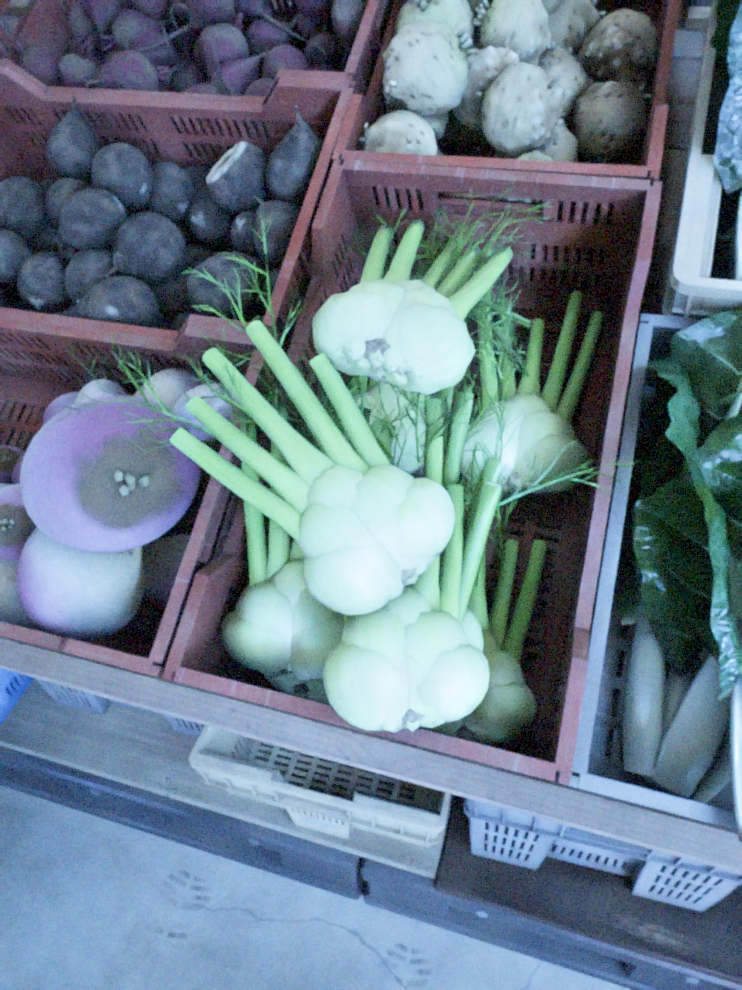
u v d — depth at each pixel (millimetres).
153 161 893
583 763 516
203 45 863
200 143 846
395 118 709
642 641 610
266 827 1209
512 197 664
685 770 564
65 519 551
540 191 650
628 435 596
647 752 580
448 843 1163
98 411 561
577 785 512
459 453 560
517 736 592
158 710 659
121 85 844
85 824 1367
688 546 580
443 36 682
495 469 534
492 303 635
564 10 806
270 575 590
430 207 704
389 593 477
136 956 1198
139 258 742
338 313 479
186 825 1333
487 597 675
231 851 1296
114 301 708
